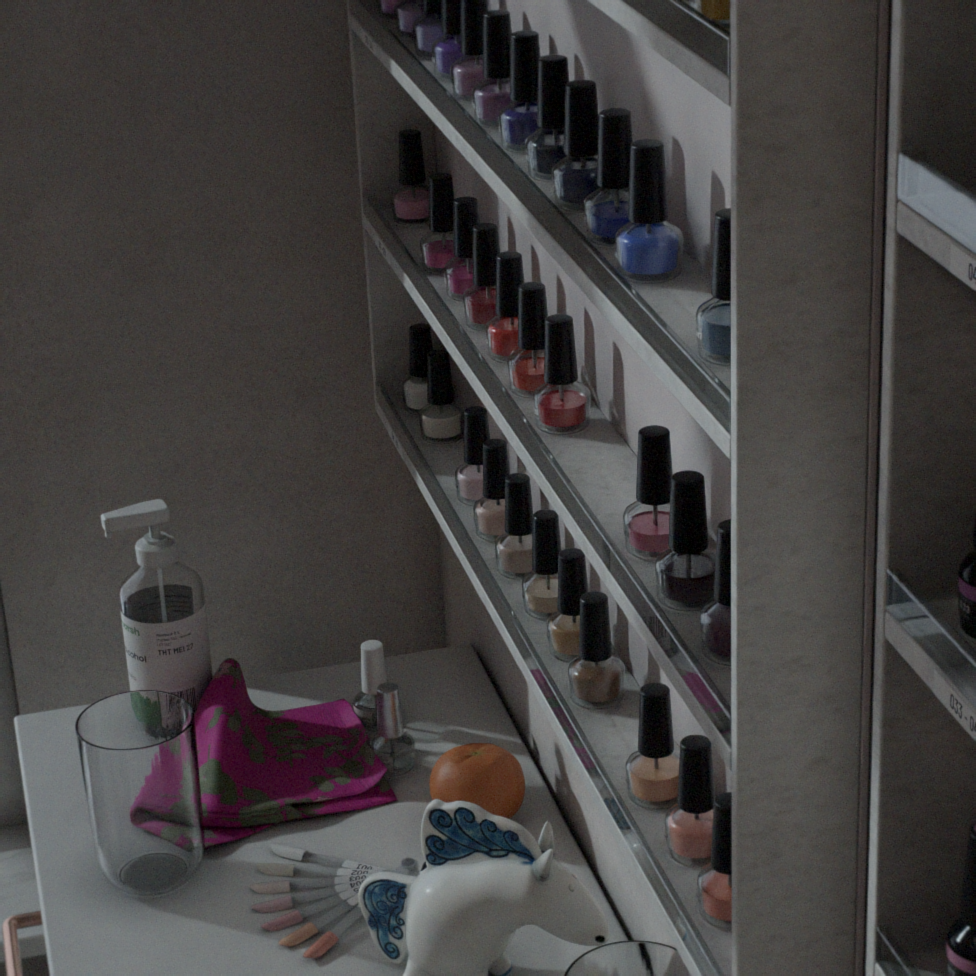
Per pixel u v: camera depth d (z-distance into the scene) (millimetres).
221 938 1486
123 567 1856
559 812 1602
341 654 1935
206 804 1597
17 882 1947
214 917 1507
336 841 1581
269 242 1780
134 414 1808
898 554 796
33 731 1732
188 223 1758
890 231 751
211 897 1528
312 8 1717
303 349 1821
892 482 784
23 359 1769
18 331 1759
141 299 1773
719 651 1068
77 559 1844
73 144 1714
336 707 1735
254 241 1777
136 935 1493
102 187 1731
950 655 772
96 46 1690
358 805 1616
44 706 1887
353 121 1759
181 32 1701
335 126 1757
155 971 1457
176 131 1729
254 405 1829
